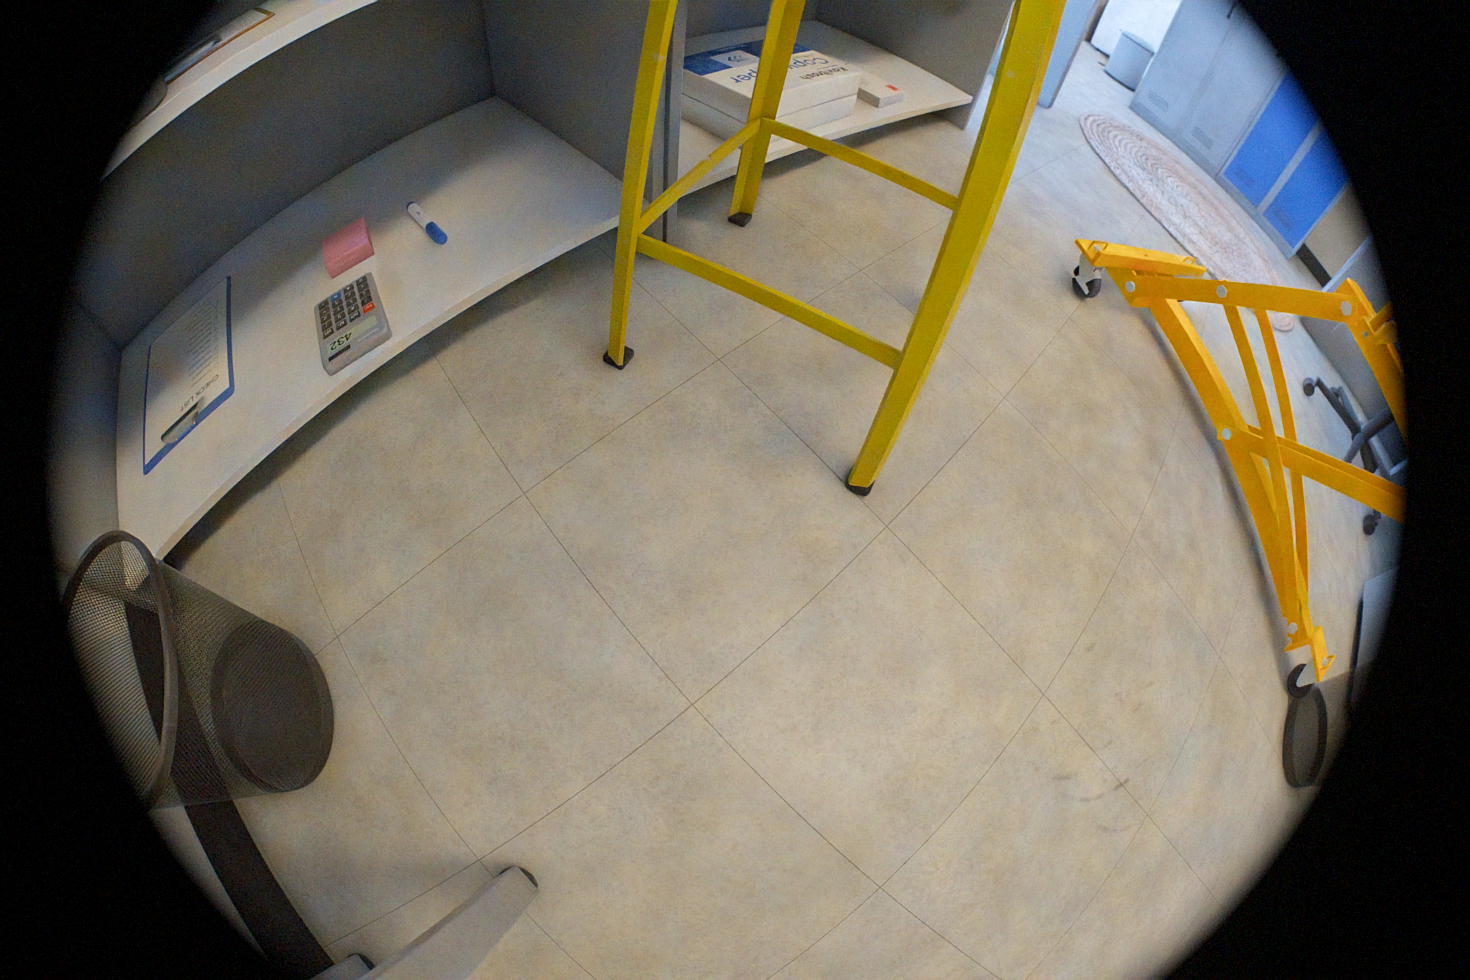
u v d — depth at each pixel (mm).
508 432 641
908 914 413
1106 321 867
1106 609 597
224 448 472
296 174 659
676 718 511
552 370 688
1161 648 571
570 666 524
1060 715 528
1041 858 439
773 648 554
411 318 580
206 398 494
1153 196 1233
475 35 717
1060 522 652
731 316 755
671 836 450
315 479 581
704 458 649
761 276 798
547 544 583
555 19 566
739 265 805
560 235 659
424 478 602
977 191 316
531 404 662
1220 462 745
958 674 551
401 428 629
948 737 516
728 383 702
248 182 583
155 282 522
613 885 417
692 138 796
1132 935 357
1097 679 550
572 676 520
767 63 566
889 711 528
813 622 570
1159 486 700
